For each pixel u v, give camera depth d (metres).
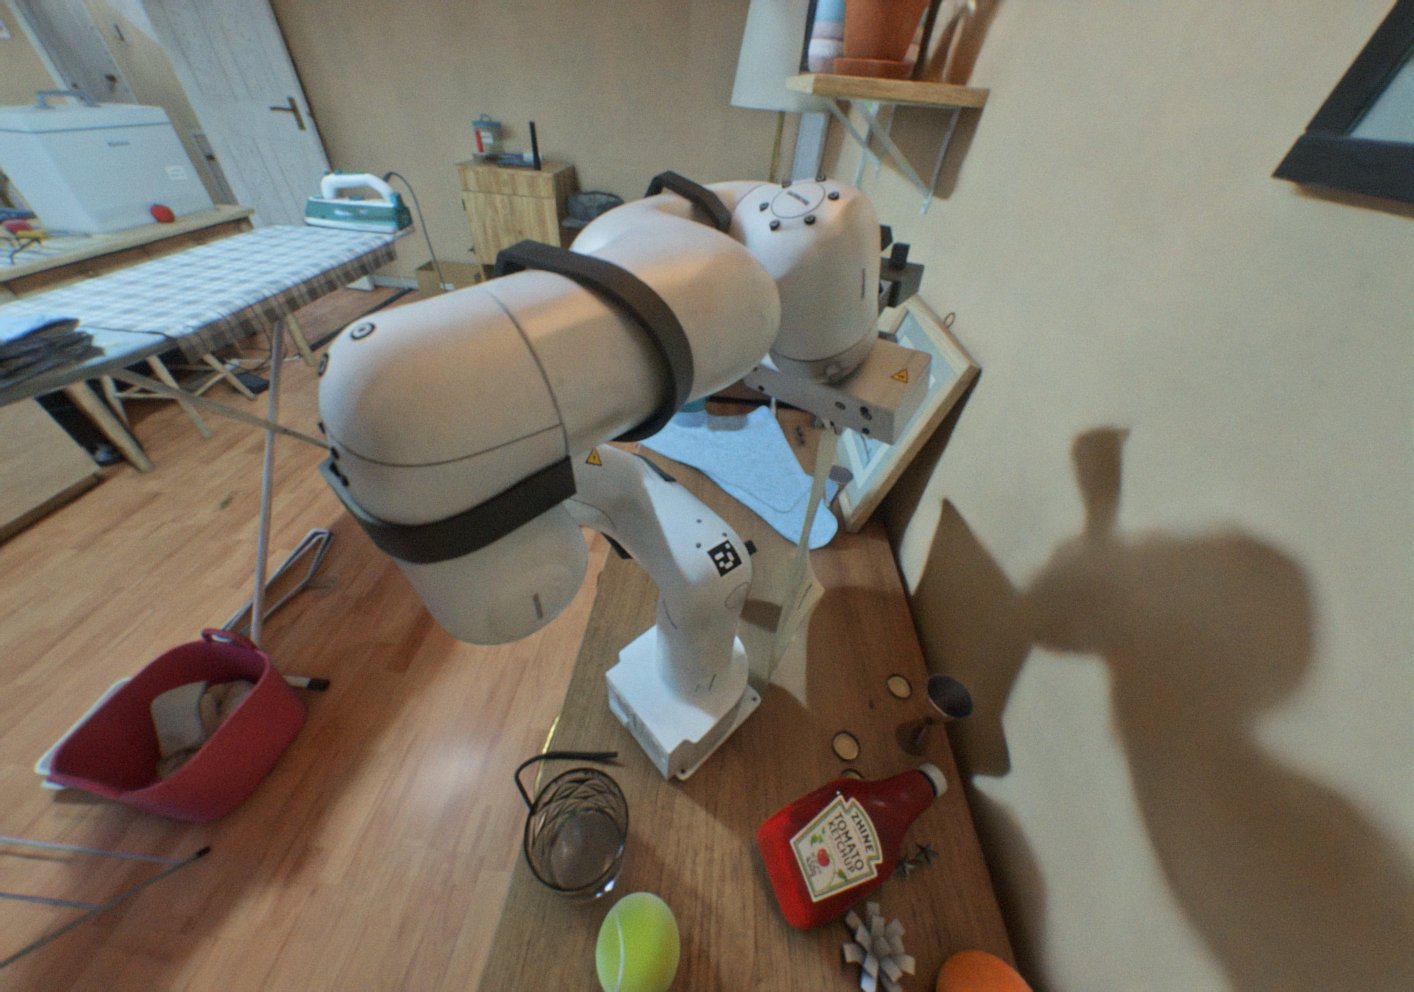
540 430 0.172
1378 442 0.233
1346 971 0.225
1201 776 0.295
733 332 0.211
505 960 0.388
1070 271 0.455
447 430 0.152
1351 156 0.240
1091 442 0.408
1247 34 0.315
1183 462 0.327
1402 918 0.209
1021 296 0.526
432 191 3.022
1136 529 0.357
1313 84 0.275
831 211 0.244
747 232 0.268
